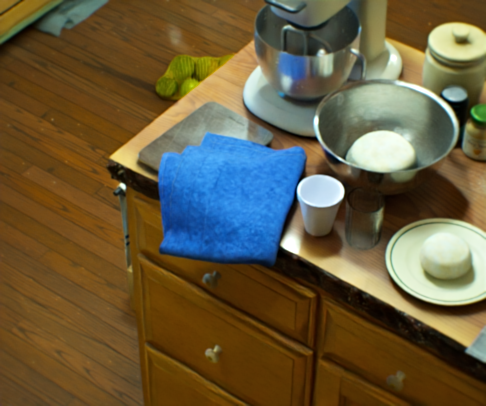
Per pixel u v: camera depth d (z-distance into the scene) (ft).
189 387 8.891
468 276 7.128
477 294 6.986
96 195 12.044
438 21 14.068
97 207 11.926
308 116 7.983
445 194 7.640
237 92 8.342
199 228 7.453
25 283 11.227
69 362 10.583
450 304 6.923
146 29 13.957
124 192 8.295
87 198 12.014
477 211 7.534
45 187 12.124
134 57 13.594
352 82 7.863
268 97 8.119
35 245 11.565
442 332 6.859
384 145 7.599
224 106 8.148
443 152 7.601
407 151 7.590
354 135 7.872
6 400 10.298
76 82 13.283
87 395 10.335
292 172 7.520
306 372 7.913
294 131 7.975
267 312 7.748
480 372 6.793
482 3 14.319
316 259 7.249
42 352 10.660
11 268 11.358
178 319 8.446
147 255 8.270
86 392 10.357
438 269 7.033
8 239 11.620
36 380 10.446
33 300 11.082
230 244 7.343
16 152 12.487
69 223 11.771
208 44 13.760
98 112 12.929
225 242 7.361
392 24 14.028
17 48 13.707
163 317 8.552
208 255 7.418
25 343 10.731
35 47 13.719
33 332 10.818
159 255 8.130
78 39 13.826
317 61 7.627
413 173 7.245
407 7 14.261
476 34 7.948
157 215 7.921
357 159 7.571
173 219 7.549
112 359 10.607
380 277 7.149
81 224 11.761
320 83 7.772
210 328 8.263
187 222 7.490
